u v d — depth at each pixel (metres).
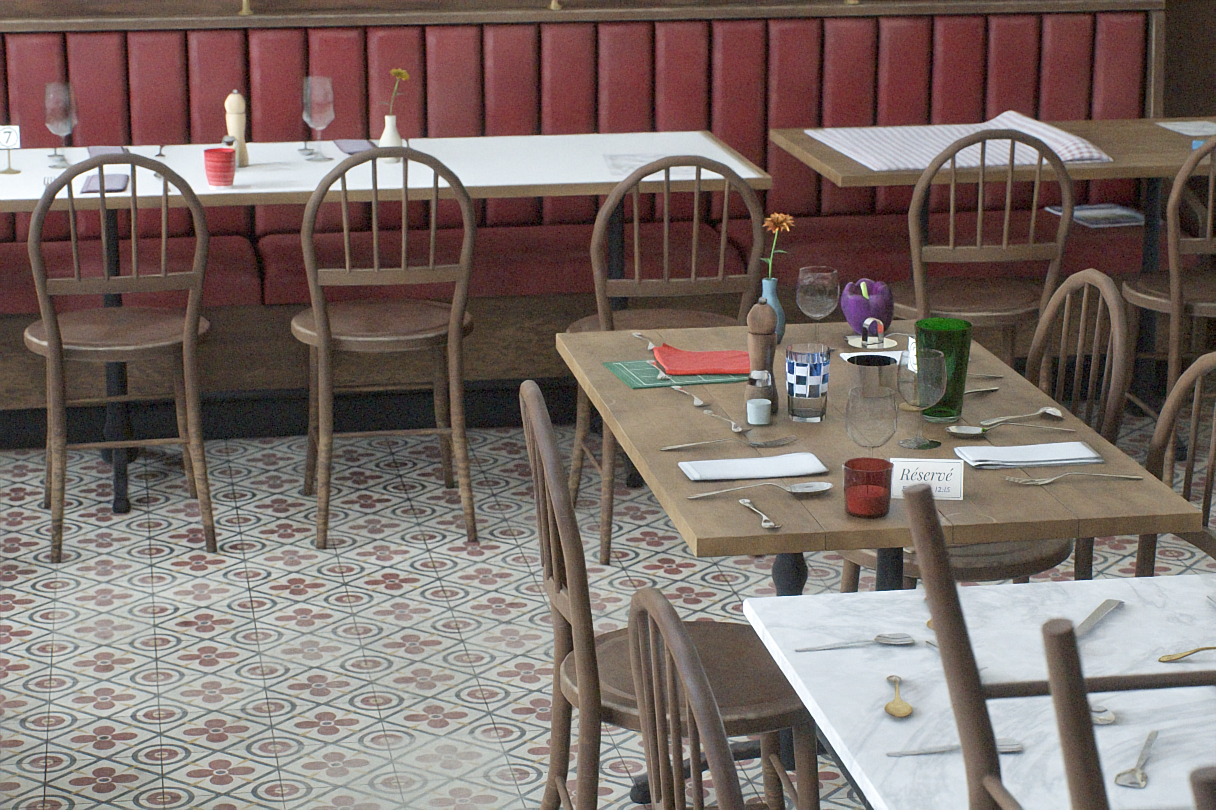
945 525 3.632
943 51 7.336
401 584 5.757
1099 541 6.056
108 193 6.028
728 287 5.821
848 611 3.289
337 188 6.094
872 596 3.344
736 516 3.668
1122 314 4.448
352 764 4.789
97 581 5.774
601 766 4.781
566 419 7.019
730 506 3.713
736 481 3.831
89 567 5.867
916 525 2.167
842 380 4.396
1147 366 6.877
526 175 6.262
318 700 5.093
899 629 3.226
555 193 6.164
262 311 6.773
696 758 2.860
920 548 2.172
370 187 6.107
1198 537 4.077
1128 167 6.392
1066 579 5.795
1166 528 3.688
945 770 2.804
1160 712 2.965
